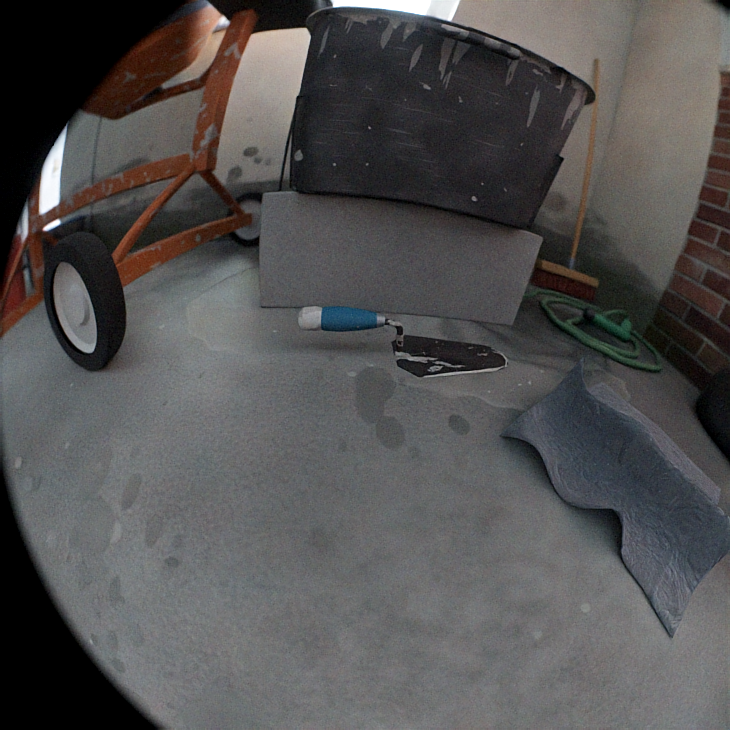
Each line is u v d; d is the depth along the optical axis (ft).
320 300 1.428
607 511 0.784
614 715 0.210
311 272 1.316
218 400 0.748
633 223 2.854
